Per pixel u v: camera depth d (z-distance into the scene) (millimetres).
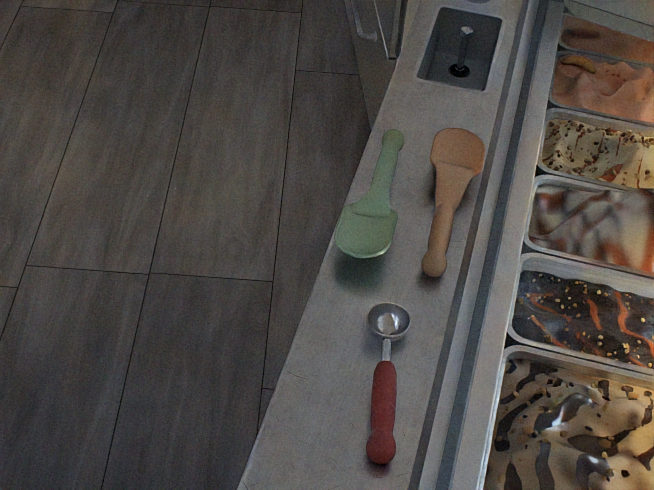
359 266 1220
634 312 1317
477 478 1016
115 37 3129
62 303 2358
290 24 3238
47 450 2077
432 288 1202
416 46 1558
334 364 1112
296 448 1033
